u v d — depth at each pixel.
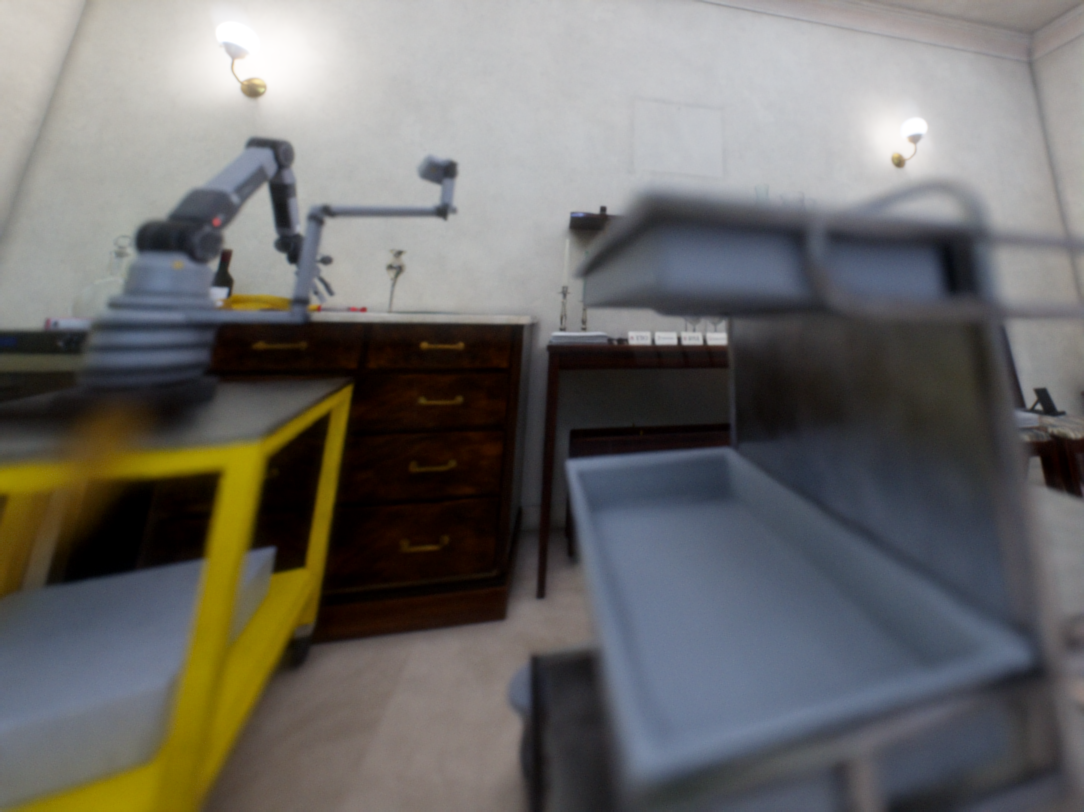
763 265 0.389
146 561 0.982
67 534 0.943
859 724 0.304
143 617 0.700
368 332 1.199
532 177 1.867
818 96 2.318
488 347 1.242
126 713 0.556
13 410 0.157
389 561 1.082
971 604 0.426
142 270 0.734
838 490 0.615
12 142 1.437
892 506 0.524
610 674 0.344
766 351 0.828
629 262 0.466
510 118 1.903
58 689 0.565
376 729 0.806
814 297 0.404
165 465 0.549
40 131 1.508
